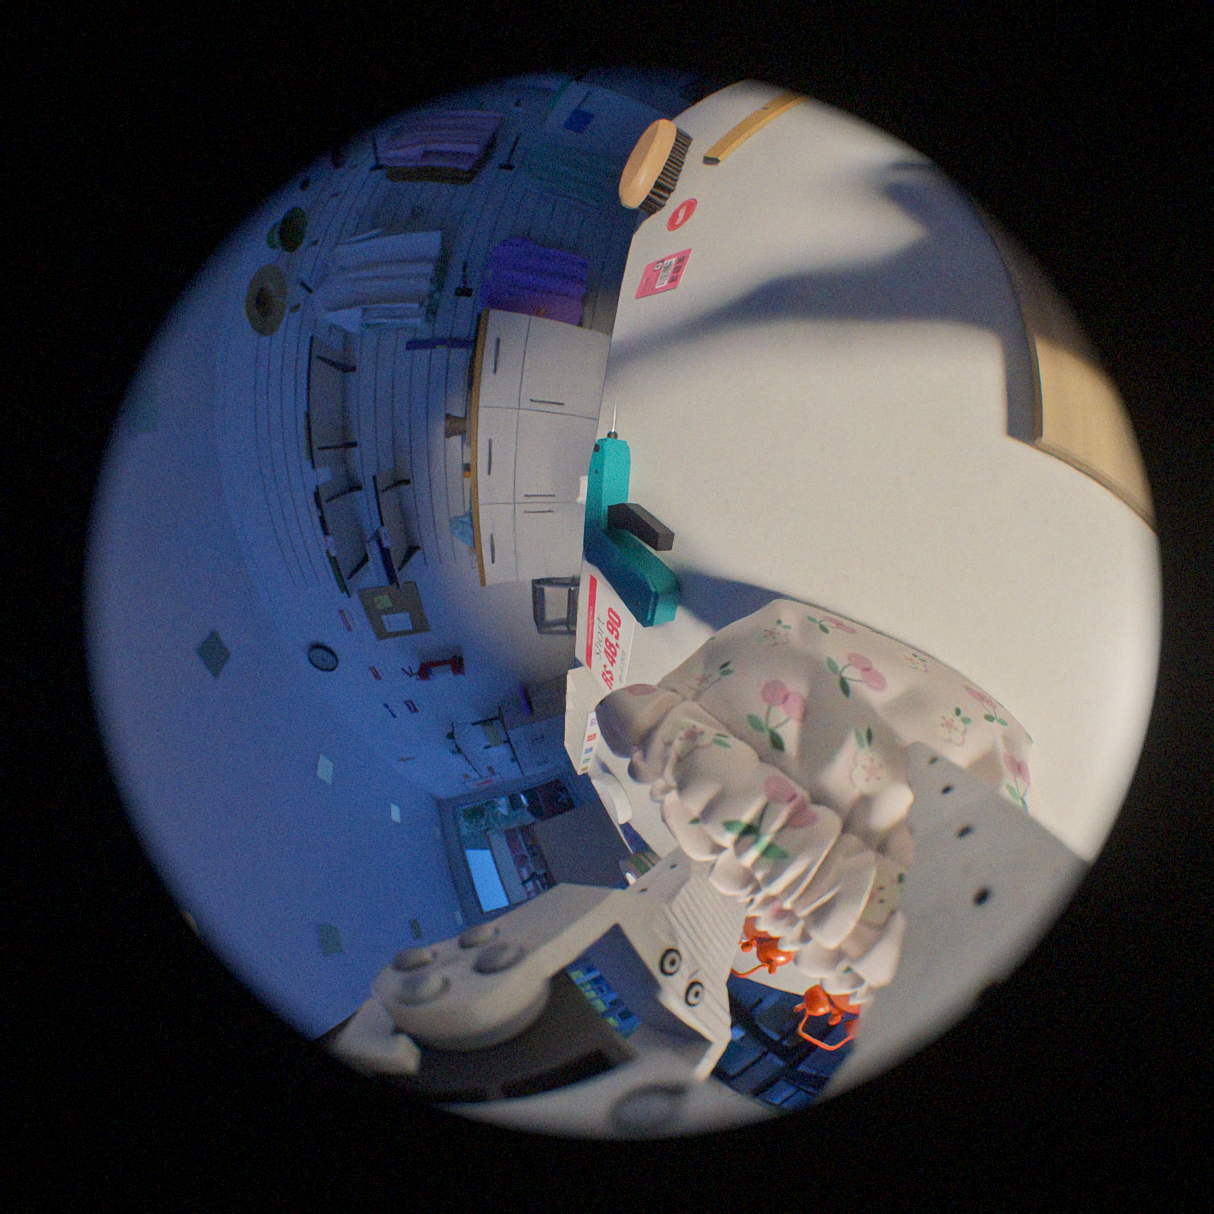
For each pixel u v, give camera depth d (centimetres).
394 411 82.8
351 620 122.8
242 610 55.1
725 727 5.3
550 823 131.1
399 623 145.2
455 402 97.9
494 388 79.0
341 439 71.3
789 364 7.7
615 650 28.2
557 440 105.9
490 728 229.2
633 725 5.2
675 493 16.5
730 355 10.0
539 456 106.3
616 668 28.7
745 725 5.2
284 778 56.1
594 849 121.1
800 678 5.7
